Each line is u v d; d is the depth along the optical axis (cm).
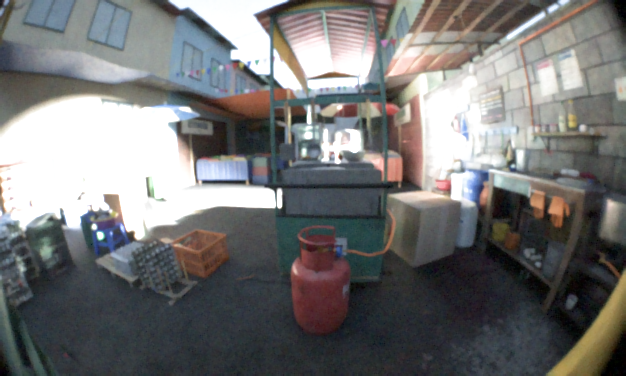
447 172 272.9
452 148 274.7
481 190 169.0
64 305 61.9
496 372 36.8
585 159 49.1
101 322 67.3
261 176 599.3
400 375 57.5
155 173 439.7
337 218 108.7
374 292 122.3
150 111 375.4
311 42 146.5
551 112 80.0
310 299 83.3
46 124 163.6
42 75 130.0
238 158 582.8
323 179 110.6
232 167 587.9
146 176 435.0
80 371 28.2
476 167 210.4
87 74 186.5
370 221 105.7
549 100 79.5
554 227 79.8
